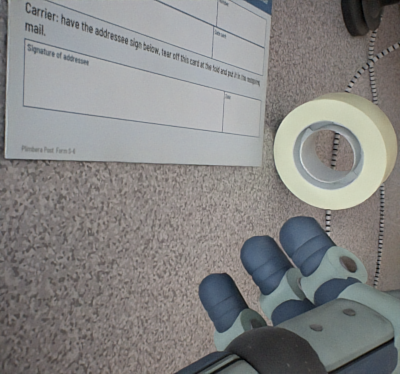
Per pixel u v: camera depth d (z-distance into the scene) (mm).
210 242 243
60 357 173
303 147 283
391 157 269
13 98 149
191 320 235
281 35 287
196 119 223
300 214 327
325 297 140
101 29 174
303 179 286
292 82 303
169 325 221
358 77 367
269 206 291
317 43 329
